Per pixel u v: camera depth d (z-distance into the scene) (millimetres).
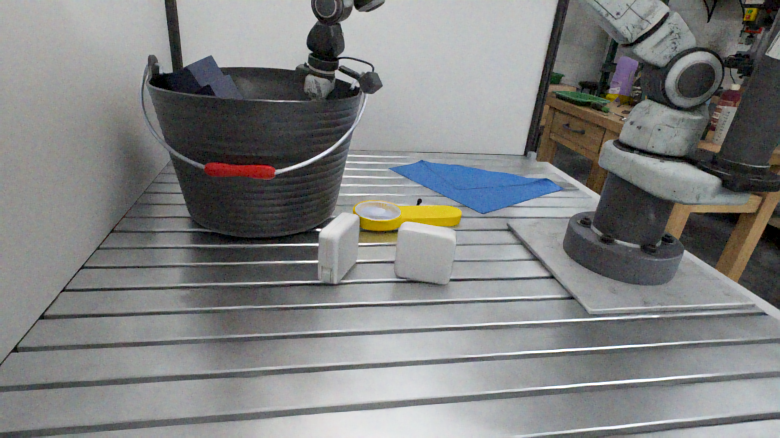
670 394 471
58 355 449
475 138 1238
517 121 1237
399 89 1142
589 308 589
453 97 1176
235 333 501
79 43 587
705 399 468
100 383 430
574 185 1074
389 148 1207
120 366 443
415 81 1140
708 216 3197
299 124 611
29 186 479
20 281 464
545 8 1116
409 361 487
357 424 404
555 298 626
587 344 534
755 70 522
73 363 442
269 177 612
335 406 424
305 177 667
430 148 1228
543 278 676
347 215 619
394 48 1096
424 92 1157
